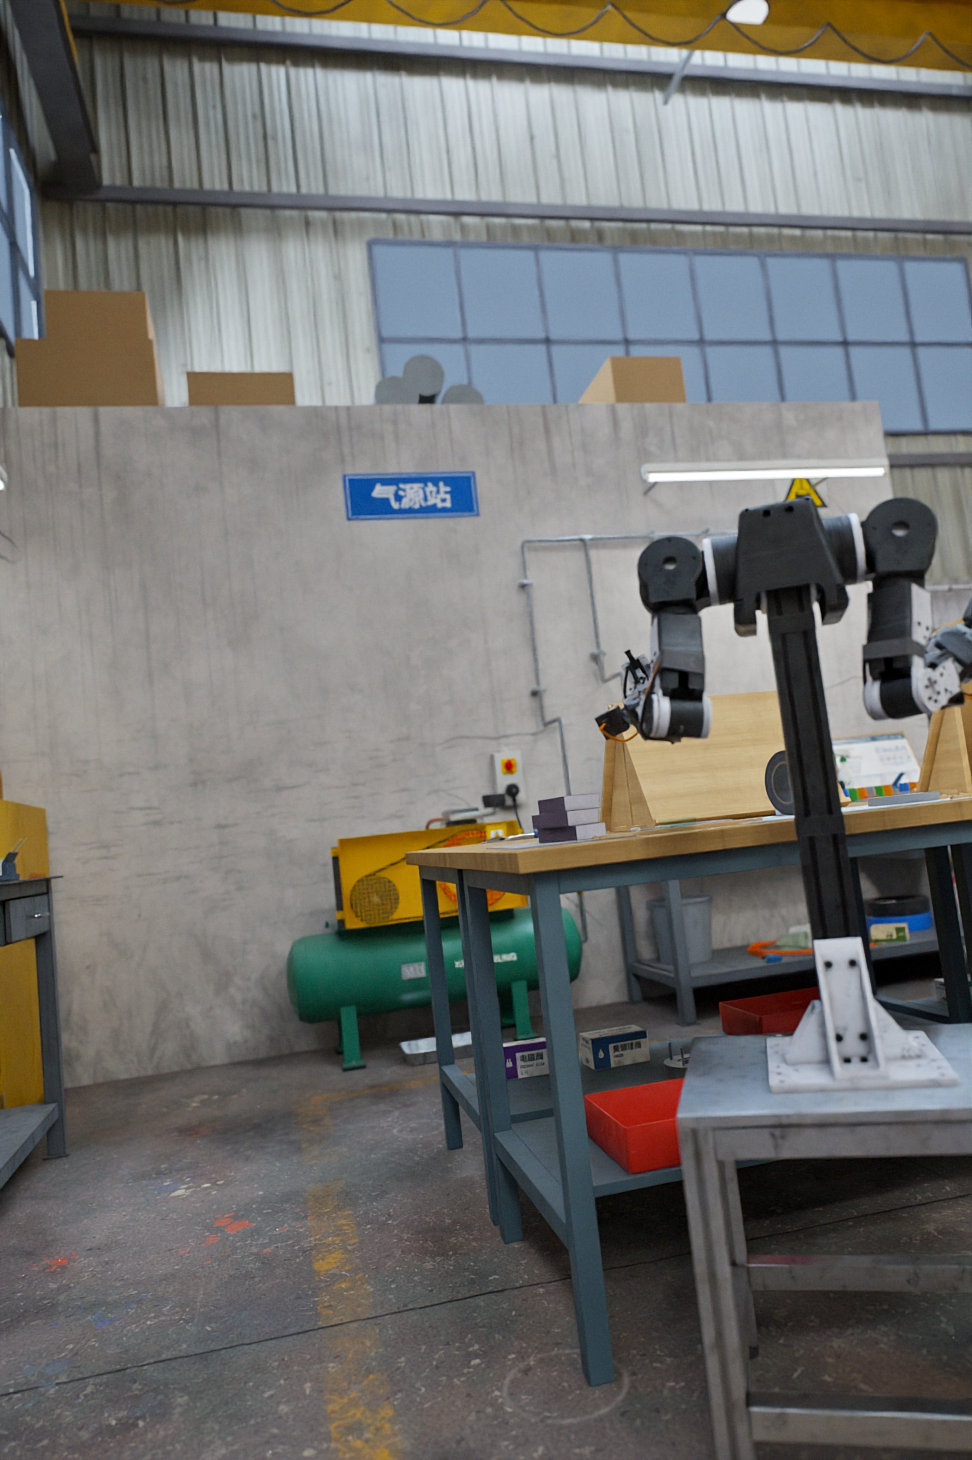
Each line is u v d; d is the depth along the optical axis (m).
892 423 9.465
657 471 4.351
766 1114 1.153
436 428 4.573
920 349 9.641
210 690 4.205
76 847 4.013
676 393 5.125
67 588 4.128
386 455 4.504
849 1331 1.529
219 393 4.649
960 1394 1.342
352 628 4.372
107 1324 1.824
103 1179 2.686
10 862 2.926
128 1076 3.951
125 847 4.054
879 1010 1.288
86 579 4.149
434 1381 1.515
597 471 4.725
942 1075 1.195
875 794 2.986
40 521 4.137
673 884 3.856
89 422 4.231
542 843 1.726
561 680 4.557
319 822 4.237
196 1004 4.040
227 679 4.226
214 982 4.065
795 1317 1.587
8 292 6.478
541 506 4.640
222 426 4.355
